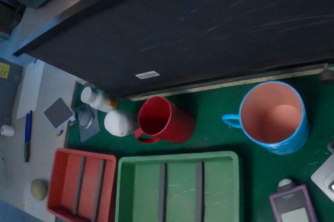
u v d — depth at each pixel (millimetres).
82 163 695
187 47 406
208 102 538
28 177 891
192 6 306
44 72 1057
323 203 353
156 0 299
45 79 1029
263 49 388
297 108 416
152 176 559
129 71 515
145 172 573
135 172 587
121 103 694
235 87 512
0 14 4212
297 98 343
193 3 300
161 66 482
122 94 616
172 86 541
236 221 377
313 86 419
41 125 933
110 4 311
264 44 373
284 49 380
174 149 552
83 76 556
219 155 430
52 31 352
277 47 377
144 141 551
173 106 482
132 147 623
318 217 351
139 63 476
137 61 468
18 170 959
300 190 358
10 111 1165
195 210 464
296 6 279
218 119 513
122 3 308
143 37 386
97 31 375
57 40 405
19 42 422
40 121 947
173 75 519
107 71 521
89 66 502
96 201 619
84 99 635
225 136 493
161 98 498
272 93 387
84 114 752
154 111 541
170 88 573
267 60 421
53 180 704
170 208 508
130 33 377
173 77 529
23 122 1048
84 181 685
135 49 424
